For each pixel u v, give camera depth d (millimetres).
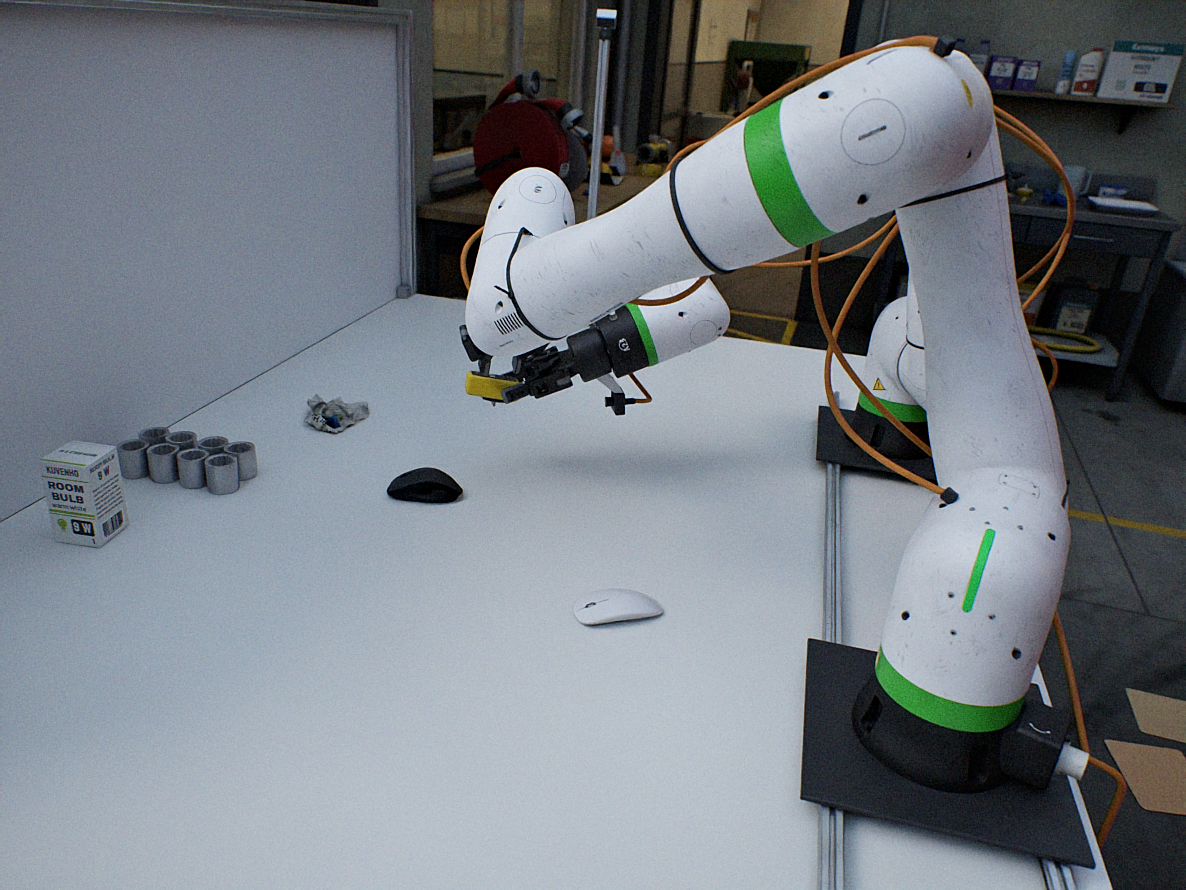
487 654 1017
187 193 1455
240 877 736
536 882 750
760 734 929
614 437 1587
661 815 823
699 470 1488
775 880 768
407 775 847
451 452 1488
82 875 728
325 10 1714
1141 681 2419
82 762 835
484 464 1455
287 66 1664
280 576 1130
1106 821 888
